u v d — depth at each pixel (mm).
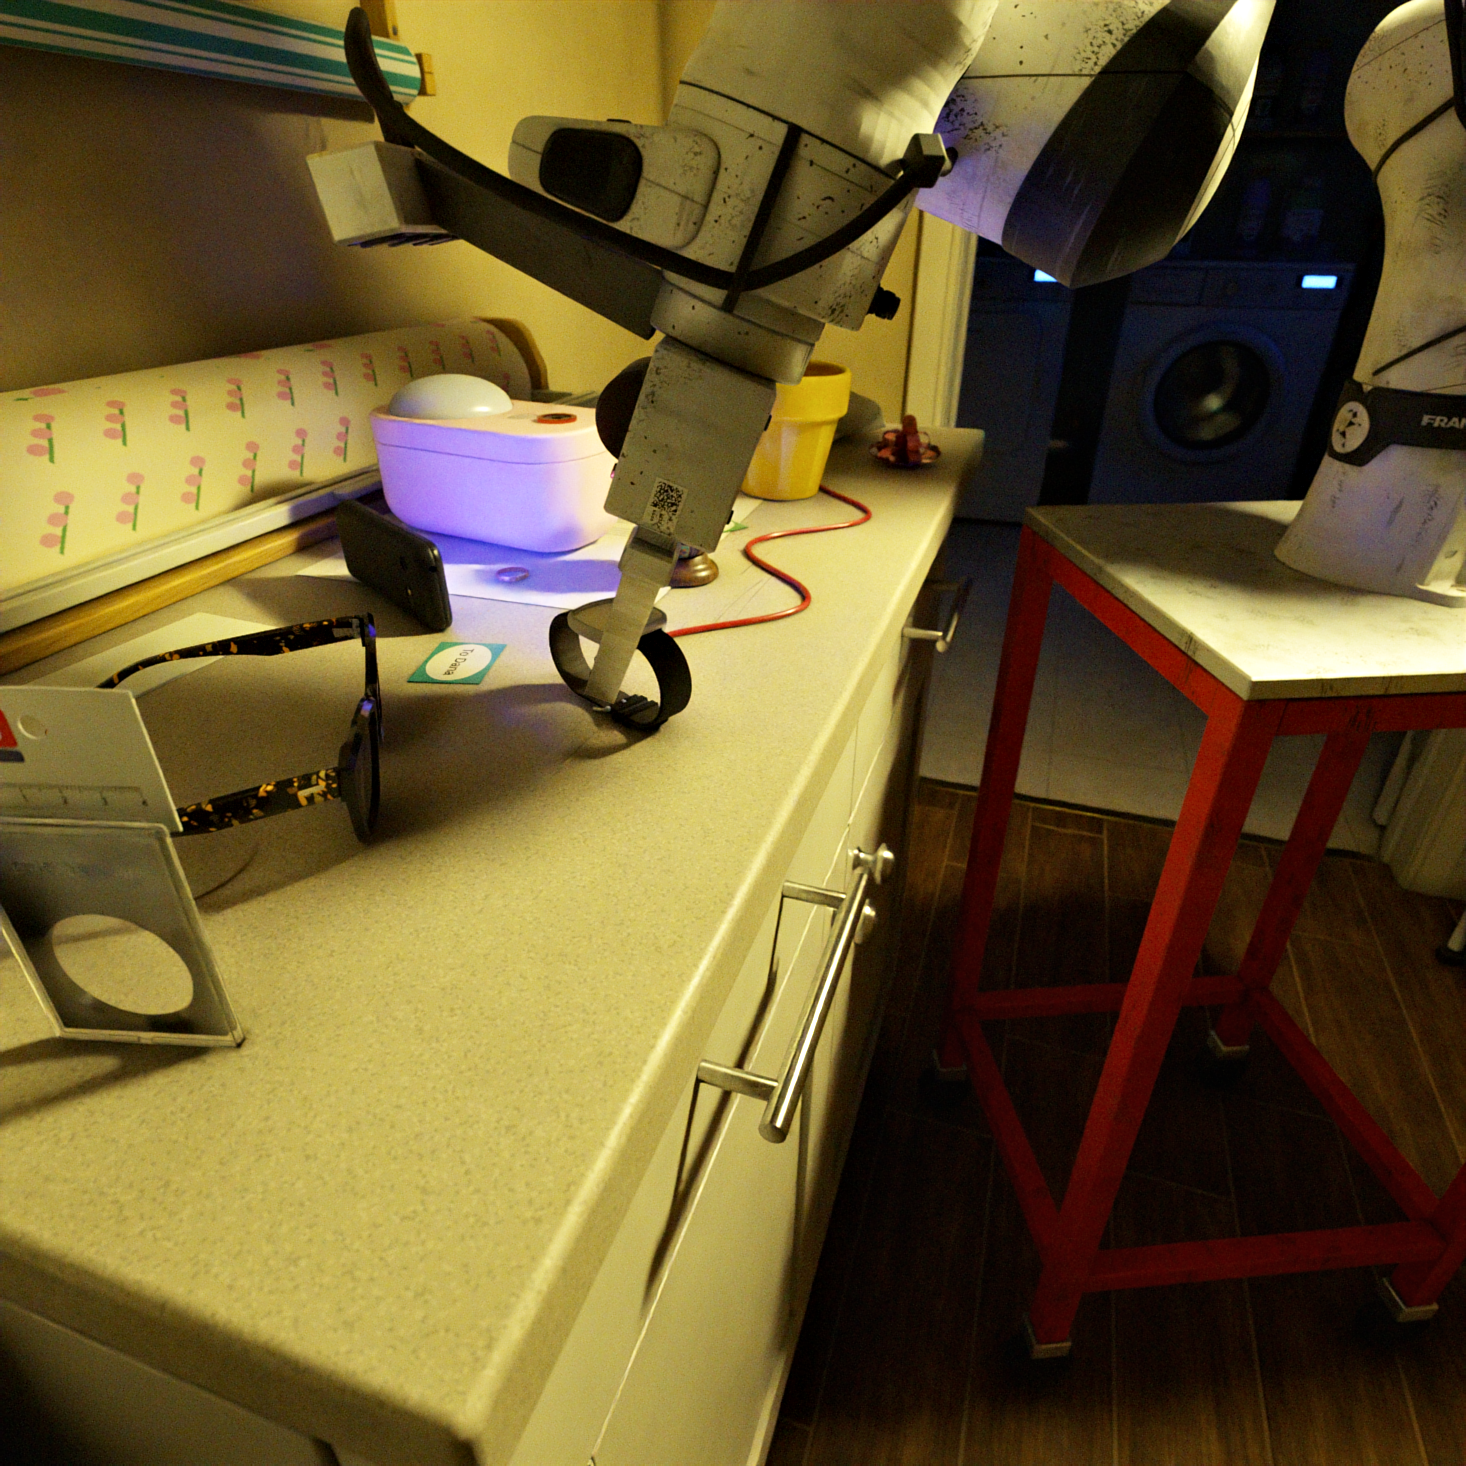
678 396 311
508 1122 233
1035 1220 954
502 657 477
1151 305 3245
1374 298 3657
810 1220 874
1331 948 1605
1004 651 968
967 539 3618
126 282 719
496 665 468
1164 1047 734
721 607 539
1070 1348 1036
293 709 426
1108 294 3938
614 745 398
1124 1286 915
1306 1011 1479
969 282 1567
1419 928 1651
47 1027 259
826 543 644
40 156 646
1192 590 699
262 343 849
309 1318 192
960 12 270
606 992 272
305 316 891
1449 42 572
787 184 281
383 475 629
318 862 326
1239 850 1852
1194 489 3481
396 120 258
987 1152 1252
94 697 205
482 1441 180
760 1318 726
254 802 290
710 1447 609
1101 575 751
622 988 274
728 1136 465
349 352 797
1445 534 662
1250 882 1763
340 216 289
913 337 1560
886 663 733
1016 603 931
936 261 1497
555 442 563
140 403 613
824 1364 1020
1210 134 313
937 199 363
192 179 757
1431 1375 1014
